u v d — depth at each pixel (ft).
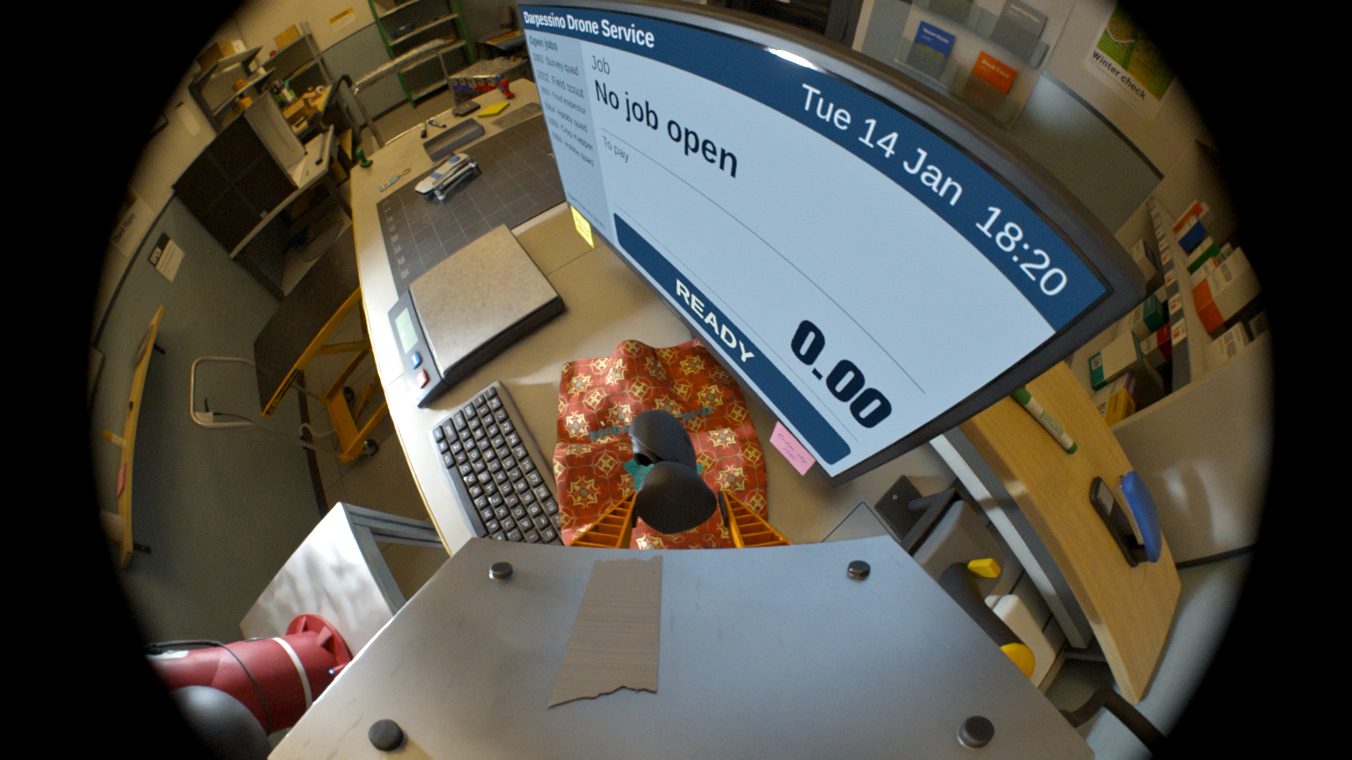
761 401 1.141
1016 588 1.219
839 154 0.419
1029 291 0.306
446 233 2.049
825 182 0.472
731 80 0.460
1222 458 0.427
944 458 1.429
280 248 5.382
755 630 0.221
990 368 0.412
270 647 0.765
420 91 9.634
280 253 5.342
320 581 1.245
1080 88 1.595
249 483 2.705
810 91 0.379
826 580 0.271
